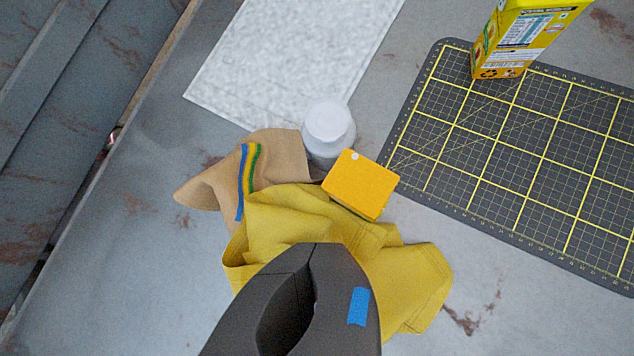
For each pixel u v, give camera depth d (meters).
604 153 0.257
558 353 0.233
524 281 0.250
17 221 0.315
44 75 0.280
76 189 0.364
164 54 0.853
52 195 0.339
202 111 0.362
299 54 0.347
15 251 0.325
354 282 0.106
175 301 0.311
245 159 0.295
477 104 0.290
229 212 0.270
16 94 0.266
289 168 0.280
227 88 0.357
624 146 0.255
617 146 0.256
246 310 0.097
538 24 0.214
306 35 0.351
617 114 0.262
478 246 0.263
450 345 0.250
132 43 0.353
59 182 0.340
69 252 0.354
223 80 0.361
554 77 0.281
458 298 0.257
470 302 0.254
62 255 0.355
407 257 0.251
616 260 0.237
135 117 0.382
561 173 0.260
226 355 0.081
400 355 0.256
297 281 0.121
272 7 0.372
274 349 0.105
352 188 0.194
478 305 0.253
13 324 0.349
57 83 0.297
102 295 0.331
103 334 0.319
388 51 0.328
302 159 0.255
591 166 0.257
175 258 0.323
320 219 0.251
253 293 0.105
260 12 0.374
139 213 0.346
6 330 1.080
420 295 0.235
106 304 0.327
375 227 0.250
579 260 0.242
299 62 0.344
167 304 0.312
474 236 0.266
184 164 0.349
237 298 0.104
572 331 0.234
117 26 0.329
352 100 0.323
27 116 0.281
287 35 0.357
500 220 0.262
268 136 0.310
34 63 0.269
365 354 0.076
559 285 0.244
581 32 0.289
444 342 0.251
